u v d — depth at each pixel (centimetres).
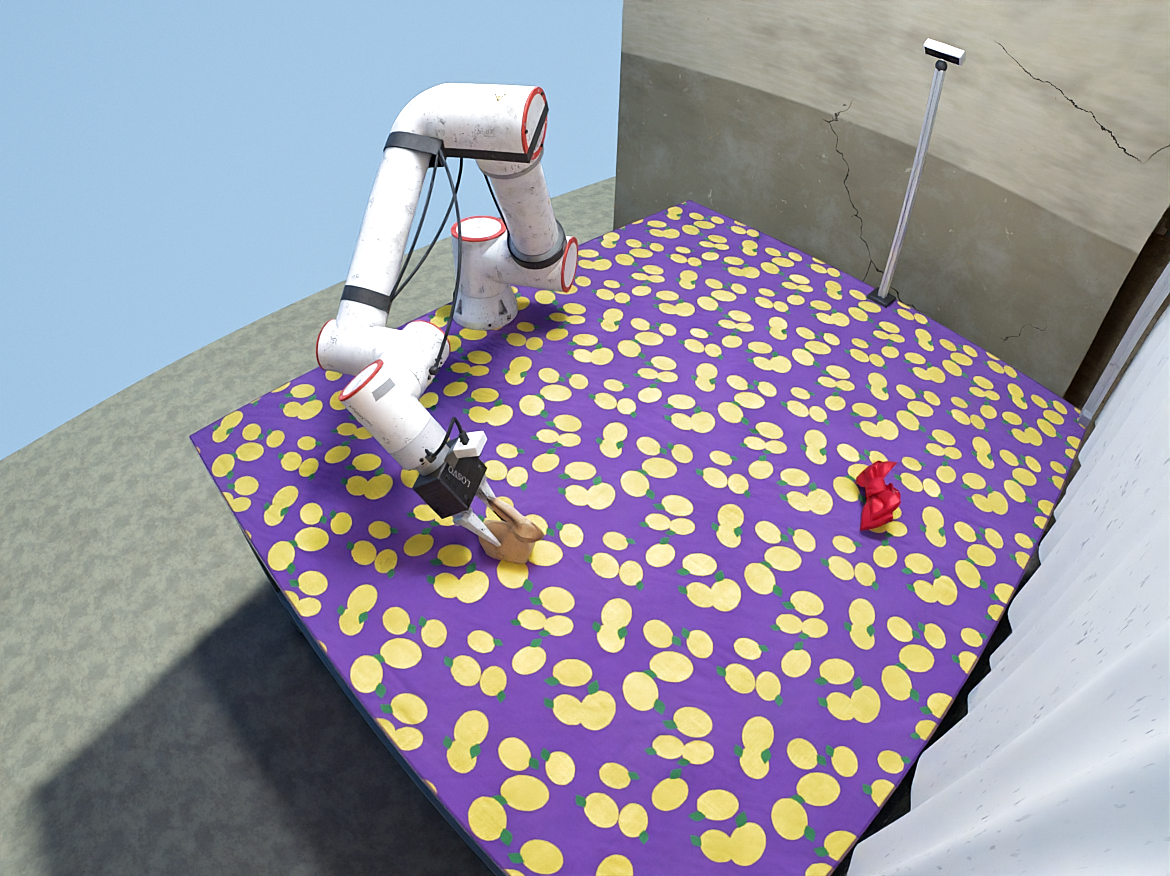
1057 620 65.2
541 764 80.4
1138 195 116.5
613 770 79.8
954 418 127.9
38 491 204.1
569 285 140.1
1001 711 59.5
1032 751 40.5
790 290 160.8
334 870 126.4
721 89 194.2
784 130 185.5
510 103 92.0
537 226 119.9
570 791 77.8
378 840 132.8
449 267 307.1
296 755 146.5
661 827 74.2
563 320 149.4
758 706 85.9
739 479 115.9
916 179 134.8
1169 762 24.0
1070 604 63.2
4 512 196.0
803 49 165.2
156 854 123.2
